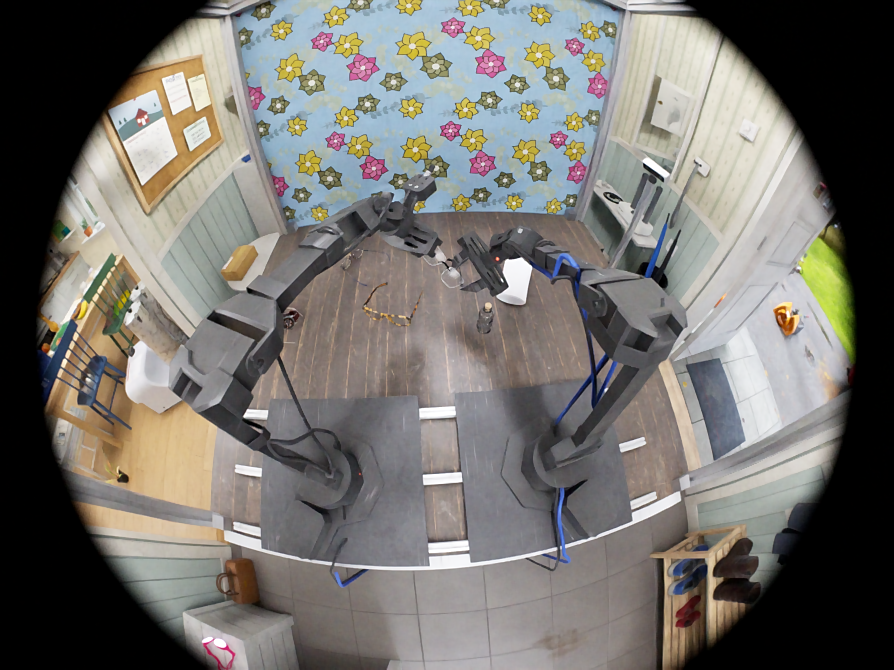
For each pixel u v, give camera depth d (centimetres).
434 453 61.0
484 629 80.1
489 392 66.4
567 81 63.6
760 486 55.9
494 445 59.6
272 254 97.6
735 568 39.0
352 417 62.4
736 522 62.7
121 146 35.5
